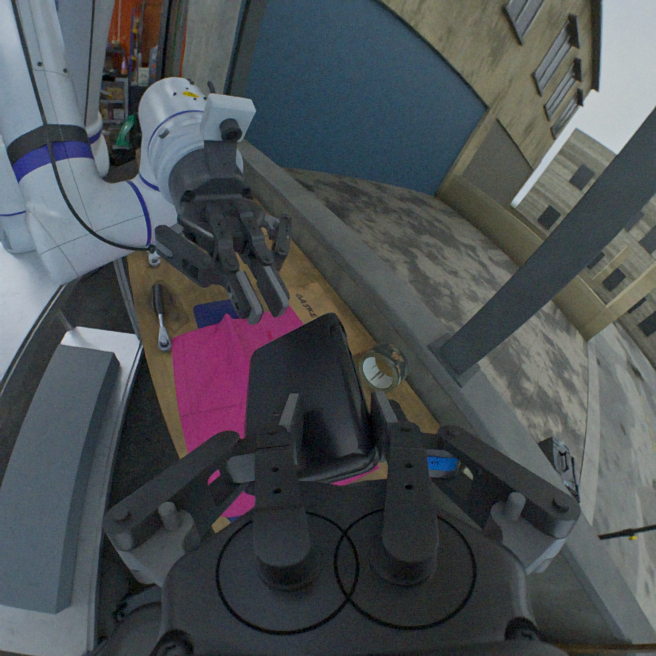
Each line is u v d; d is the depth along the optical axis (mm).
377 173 4941
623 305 3818
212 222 185
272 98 2716
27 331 357
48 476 562
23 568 367
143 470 905
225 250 185
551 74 4156
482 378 649
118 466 867
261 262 199
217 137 167
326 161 4090
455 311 2685
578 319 4772
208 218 186
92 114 373
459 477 91
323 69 2652
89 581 488
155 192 269
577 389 2897
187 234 194
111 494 787
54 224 184
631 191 239
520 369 2512
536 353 2949
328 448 124
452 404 614
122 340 1074
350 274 773
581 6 2446
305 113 3137
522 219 10029
